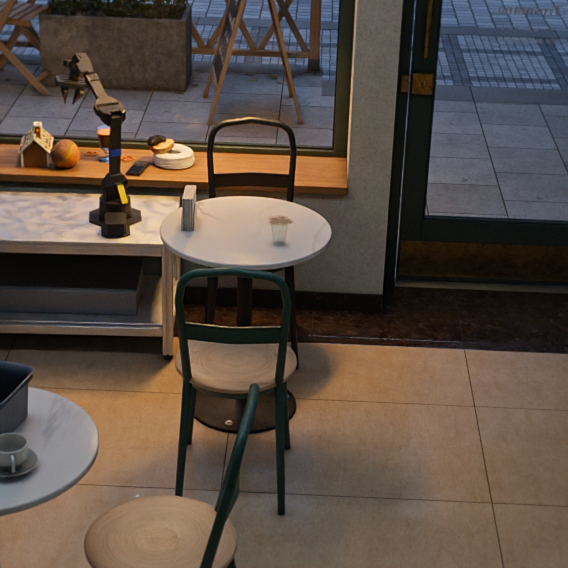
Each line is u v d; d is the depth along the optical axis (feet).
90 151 18.776
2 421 11.088
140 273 17.786
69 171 18.111
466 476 15.140
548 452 15.637
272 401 16.304
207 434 15.774
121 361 17.283
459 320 18.603
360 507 14.543
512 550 13.934
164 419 16.045
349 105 18.567
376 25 17.020
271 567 13.565
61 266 17.888
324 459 15.368
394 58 17.199
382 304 18.973
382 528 14.212
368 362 17.448
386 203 18.076
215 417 15.992
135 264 18.011
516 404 16.598
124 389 16.650
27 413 11.548
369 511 14.481
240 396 13.935
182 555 11.284
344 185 17.942
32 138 18.052
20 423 11.482
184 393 14.025
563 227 19.222
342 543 13.958
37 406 11.739
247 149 18.903
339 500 14.649
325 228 15.437
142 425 15.910
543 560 13.798
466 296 19.282
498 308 18.966
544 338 18.190
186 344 13.682
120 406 16.284
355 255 18.429
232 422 15.896
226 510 10.616
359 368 17.298
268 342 13.582
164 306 17.013
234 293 18.711
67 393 16.523
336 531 14.141
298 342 17.890
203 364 14.227
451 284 19.597
